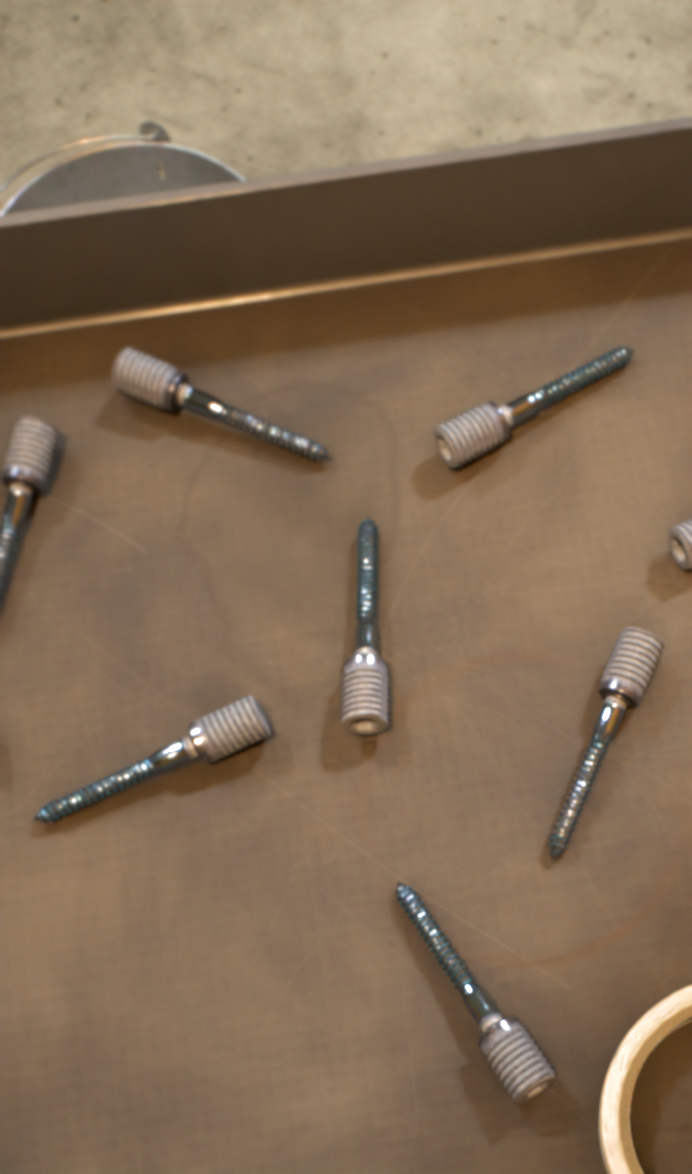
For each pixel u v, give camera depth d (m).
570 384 0.522
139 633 0.504
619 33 1.677
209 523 0.517
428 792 0.486
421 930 0.465
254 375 0.534
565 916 0.473
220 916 0.474
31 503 0.520
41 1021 0.465
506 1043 0.444
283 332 0.540
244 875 0.478
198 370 0.535
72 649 0.503
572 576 0.509
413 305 0.543
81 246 0.508
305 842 0.481
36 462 0.507
